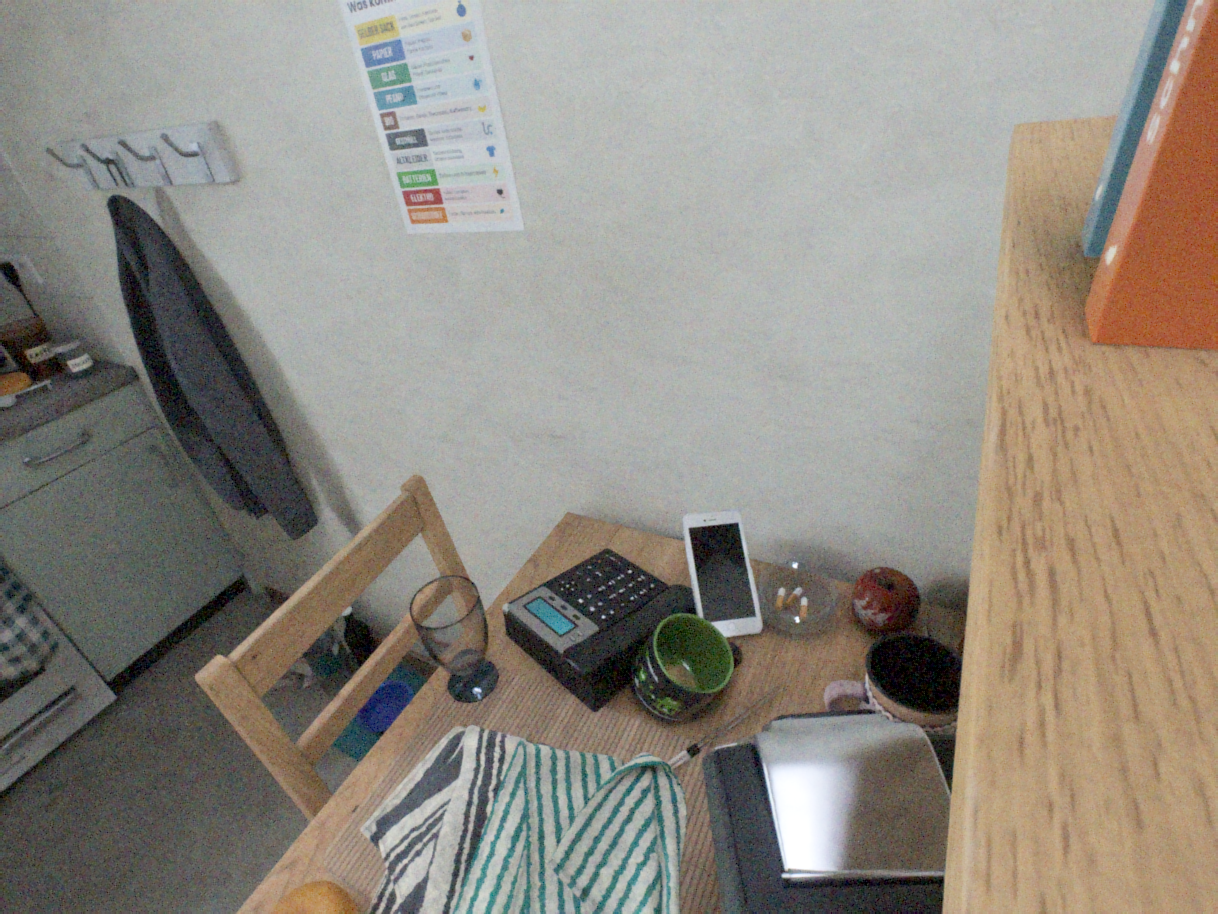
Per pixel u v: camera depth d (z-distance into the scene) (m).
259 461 1.386
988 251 0.582
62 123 1.227
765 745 0.355
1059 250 0.248
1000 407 0.168
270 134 0.963
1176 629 0.107
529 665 0.816
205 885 1.374
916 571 0.806
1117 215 0.185
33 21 1.102
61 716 1.686
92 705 1.745
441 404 1.108
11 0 1.100
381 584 1.631
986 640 0.111
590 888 0.572
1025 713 0.099
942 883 0.334
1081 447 0.149
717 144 0.650
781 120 0.609
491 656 0.837
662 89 0.648
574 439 0.990
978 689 0.104
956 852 0.090
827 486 0.805
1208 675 0.100
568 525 1.037
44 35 1.107
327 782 1.530
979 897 0.081
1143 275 0.173
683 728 0.712
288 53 0.863
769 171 0.639
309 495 1.563
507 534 1.222
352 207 0.959
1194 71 0.149
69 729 1.707
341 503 1.500
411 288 0.990
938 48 0.523
